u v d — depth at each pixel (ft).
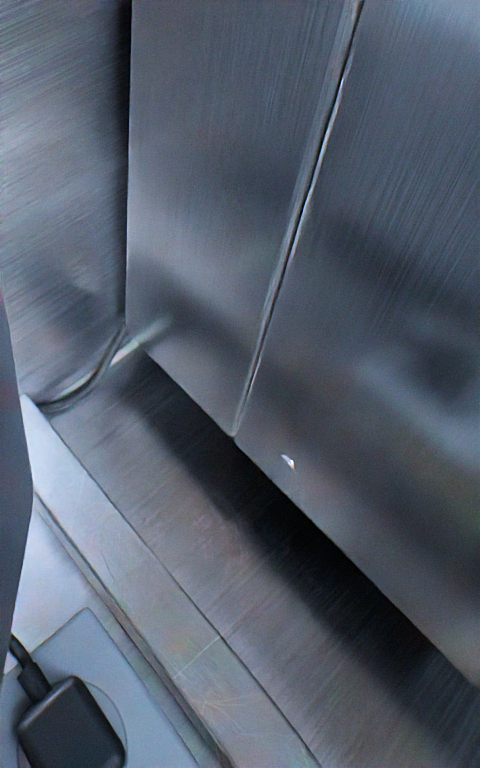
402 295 0.656
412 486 0.788
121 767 0.904
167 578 1.052
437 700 1.017
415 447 0.750
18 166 0.899
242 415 1.066
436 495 0.759
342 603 1.101
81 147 0.960
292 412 0.934
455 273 0.590
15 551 0.276
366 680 1.031
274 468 1.061
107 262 1.197
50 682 1.028
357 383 0.782
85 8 0.809
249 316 0.905
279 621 1.090
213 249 0.897
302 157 0.678
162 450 1.301
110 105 0.945
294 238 0.756
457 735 0.997
